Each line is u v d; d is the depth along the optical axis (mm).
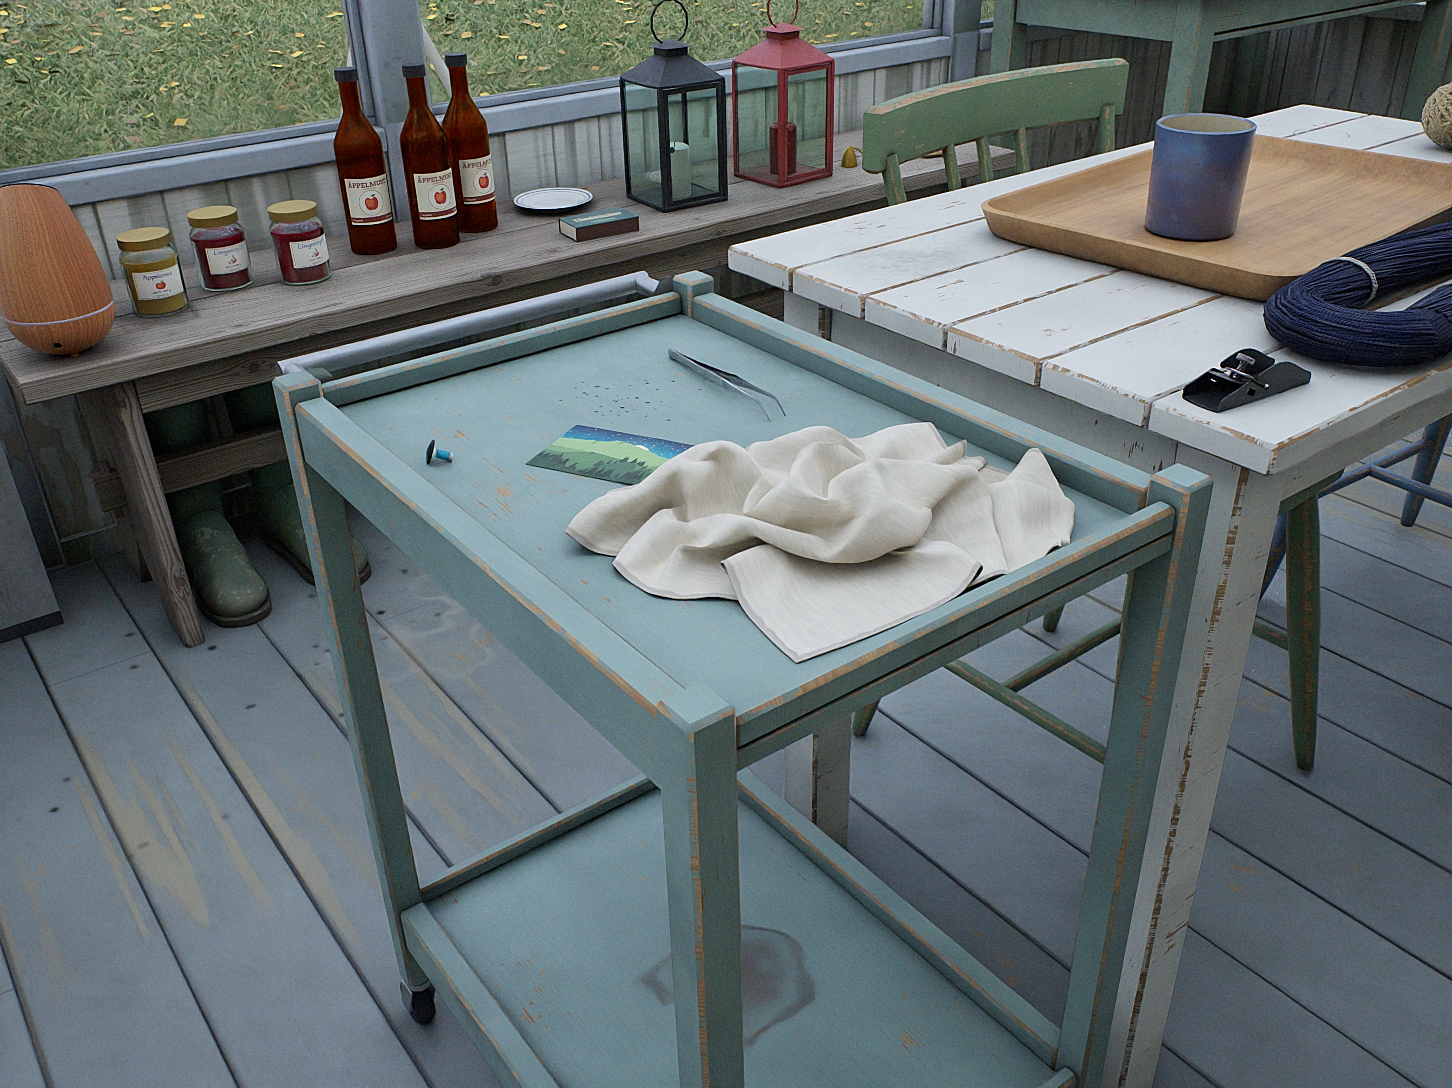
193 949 1353
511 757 1616
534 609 662
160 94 4921
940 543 707
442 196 1968
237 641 1864
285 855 1473
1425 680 1704
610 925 1155
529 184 2299
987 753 1597
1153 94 3258
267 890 1425
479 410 928
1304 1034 1222
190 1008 1285
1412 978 1276
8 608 1873
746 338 1032
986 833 1473
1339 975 1282
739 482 761
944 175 2373
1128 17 2482
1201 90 2438
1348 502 2137
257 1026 1264
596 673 620
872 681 627
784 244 1129
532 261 1936
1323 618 1839
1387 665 1735
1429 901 1364
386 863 1123
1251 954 1308
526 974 1108
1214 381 825
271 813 1536
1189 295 984
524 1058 1012
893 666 629
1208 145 1039
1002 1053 1025
